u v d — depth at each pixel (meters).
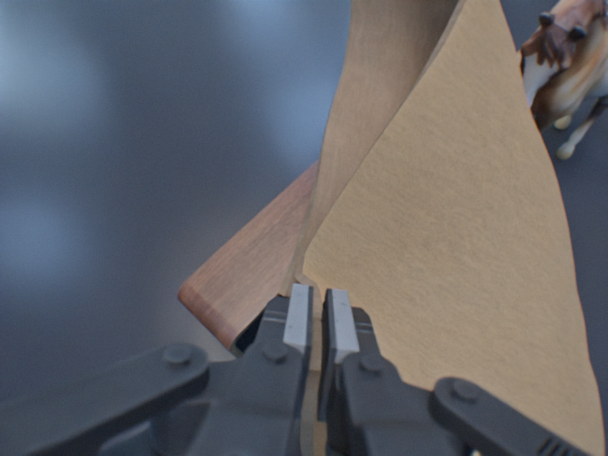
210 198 0.252
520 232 0.120
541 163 0.122
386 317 0.135
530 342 0.126
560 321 0.130
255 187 0.257
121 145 0.280
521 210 0.118
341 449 0.069
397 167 0.112
